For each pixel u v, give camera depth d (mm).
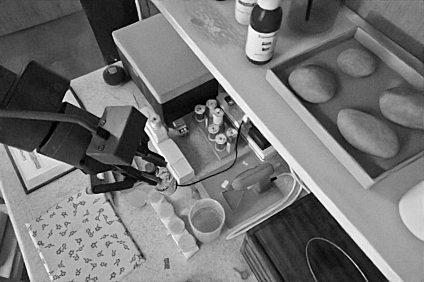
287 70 404
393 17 423
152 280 661
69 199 746
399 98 357
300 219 565
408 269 291
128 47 823
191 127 850
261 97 386
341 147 331
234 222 719
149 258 682
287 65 402
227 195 751
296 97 383
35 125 383
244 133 810
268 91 391
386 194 325
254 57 399
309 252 538
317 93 366
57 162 786
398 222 311
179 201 745
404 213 305
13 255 1255
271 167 666
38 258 684
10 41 2037
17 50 2000
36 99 386
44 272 671
